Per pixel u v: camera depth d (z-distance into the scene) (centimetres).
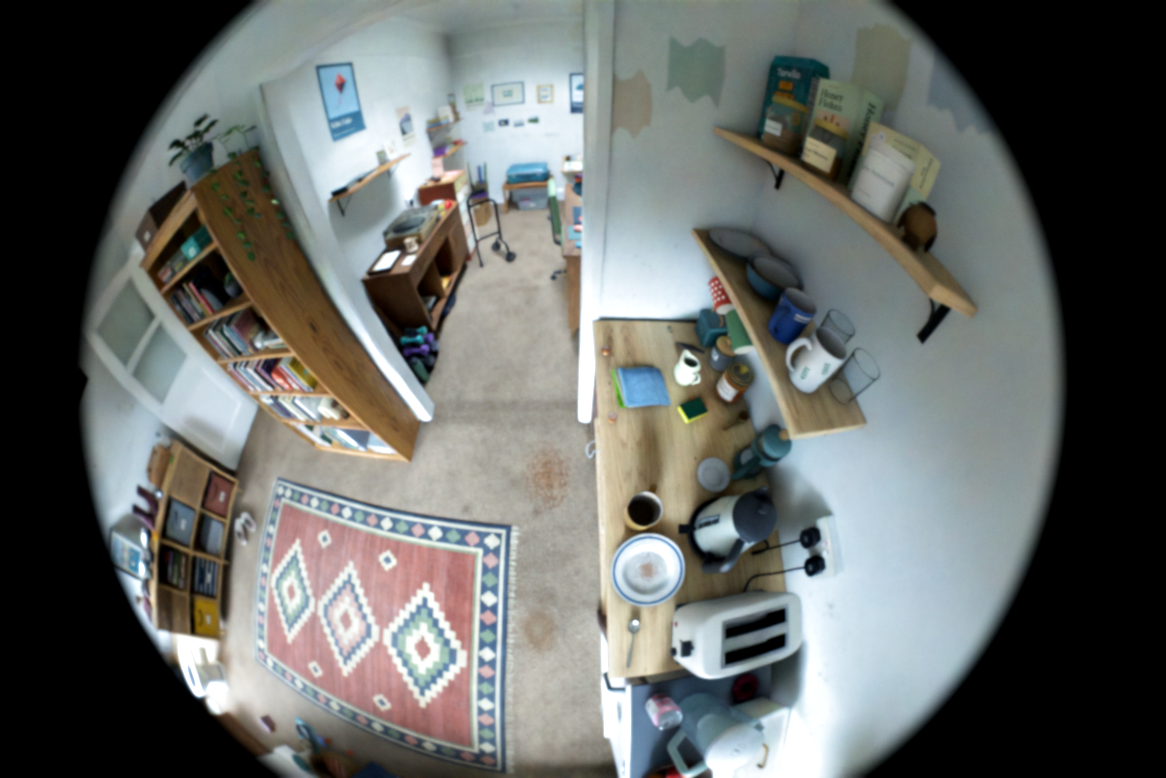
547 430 180.6
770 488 73.7
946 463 19.5
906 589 19.6
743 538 48.0
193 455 87.7
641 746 32.4
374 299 180.5
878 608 24.1
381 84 122.6
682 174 68.4
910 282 27.1
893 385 33.5
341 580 115.8
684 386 95.2
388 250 179.2
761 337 52.6
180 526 58.6
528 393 196.3
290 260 70.2
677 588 58.2
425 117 203.3
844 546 40.0
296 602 98.3
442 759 54.5
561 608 120.5
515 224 343.8
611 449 82.9
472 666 97.8
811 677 31.0
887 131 16.4
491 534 142.7
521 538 142.5
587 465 167.3
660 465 79.6
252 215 47.2
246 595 86.2
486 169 339.3
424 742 60.6
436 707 78.5
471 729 72.5
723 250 69.6
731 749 18.1
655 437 84.8
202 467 94.8
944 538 15.8
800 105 27.1
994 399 10.9
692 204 76.0
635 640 52.1
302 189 61.1
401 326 204.4
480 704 83.8
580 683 94.9
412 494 154.0
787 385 45.7
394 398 152.2
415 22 112.0
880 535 31.0
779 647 34.3
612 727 54.4
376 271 163.8
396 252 179.1
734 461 78.2
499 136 310.6
